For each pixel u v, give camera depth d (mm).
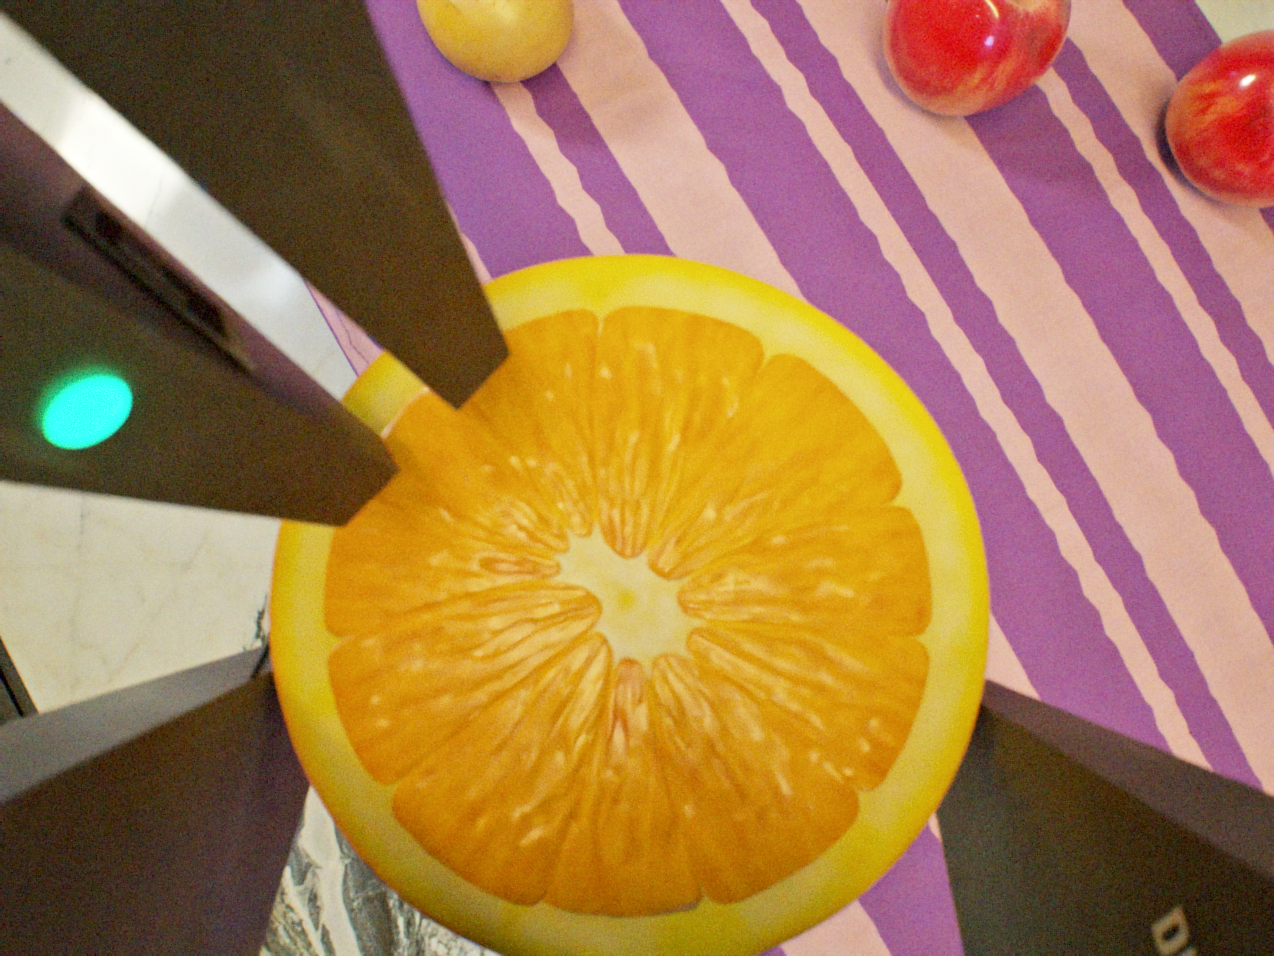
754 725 87
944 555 90
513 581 89
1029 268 383
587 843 85
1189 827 53
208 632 357
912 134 386
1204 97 345
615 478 91
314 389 68
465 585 89
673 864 85
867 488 91
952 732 87
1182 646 371
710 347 93
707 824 85
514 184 377
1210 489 378
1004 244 383
